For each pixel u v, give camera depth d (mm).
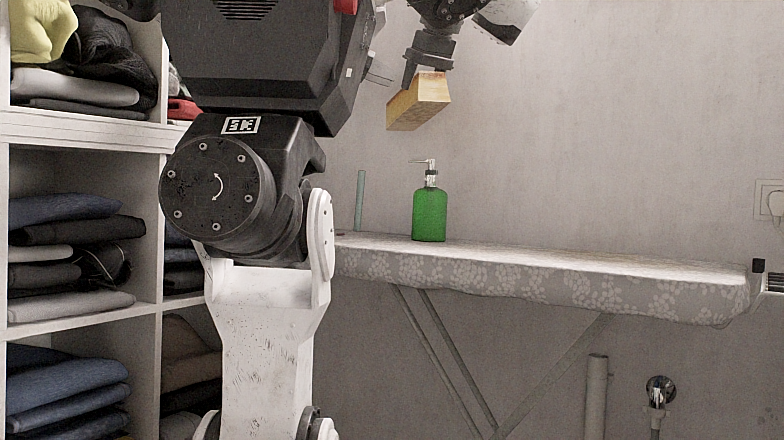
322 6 759
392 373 1699
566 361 1264
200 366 1633
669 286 1011
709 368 1341
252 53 771
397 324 1688
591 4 1437
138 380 1507
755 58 1289
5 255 1175
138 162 1491
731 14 1308
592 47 1438
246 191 680
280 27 765
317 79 799
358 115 1730
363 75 1436
